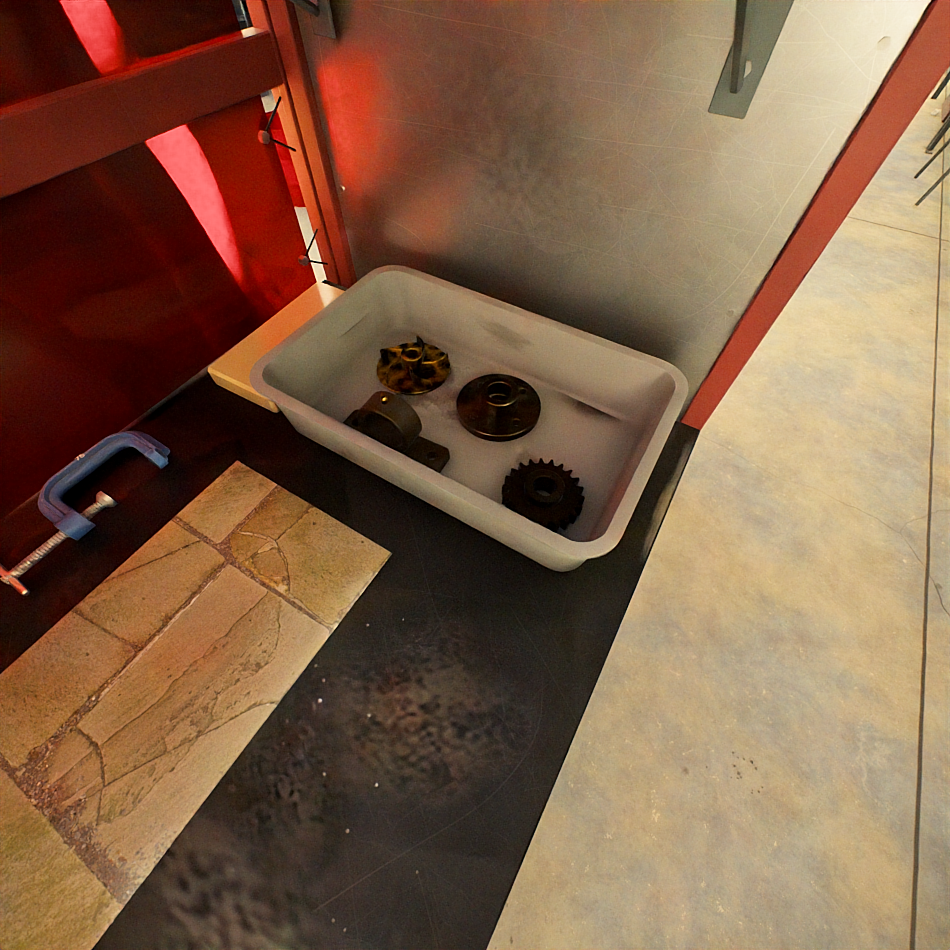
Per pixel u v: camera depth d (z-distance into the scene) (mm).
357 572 461
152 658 414
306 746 377
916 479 1549
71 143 421
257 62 528
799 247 410
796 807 1039
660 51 374
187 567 464
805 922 932
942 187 2748
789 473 1562
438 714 391
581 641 425
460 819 350
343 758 372
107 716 388
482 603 445
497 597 449
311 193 676
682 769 1080
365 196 644
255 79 534
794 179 388
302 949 310
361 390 602
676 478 529
